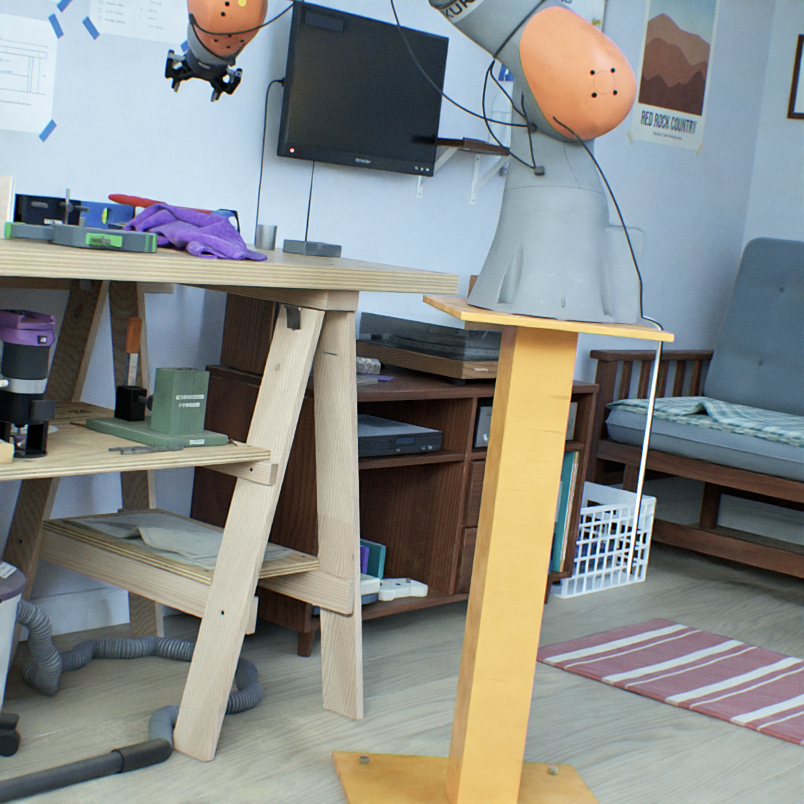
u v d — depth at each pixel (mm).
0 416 2446
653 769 2977
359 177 3912
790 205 5402
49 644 2869
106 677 3144
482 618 2567
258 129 3618
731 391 5110
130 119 3325
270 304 3411
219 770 2720
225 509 3503
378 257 4019
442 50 3942
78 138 3228
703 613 4251
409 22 3960
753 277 5185
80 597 3428
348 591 2973
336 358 2883
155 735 2747
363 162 3784
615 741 3114
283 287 2649
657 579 4601
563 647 3716
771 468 4416
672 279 5182
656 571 4707
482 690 2584
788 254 5142
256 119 3608
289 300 2826
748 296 5170
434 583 3791
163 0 3336
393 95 3827
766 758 3113
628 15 4723
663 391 5081
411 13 3961
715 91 5198
